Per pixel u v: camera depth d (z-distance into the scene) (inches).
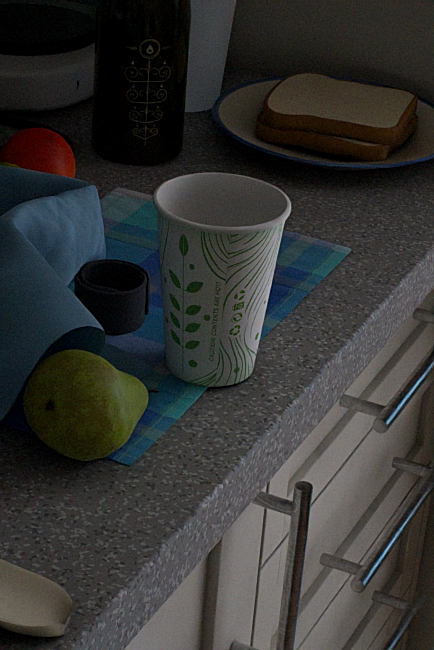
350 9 55.95
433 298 55.90
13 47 53.86
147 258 44.67
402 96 53.12
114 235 45.82
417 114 54.09
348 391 49.41
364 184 50.18
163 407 38.03
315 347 41.05
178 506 34.67
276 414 38.16
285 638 43.43
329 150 51.05
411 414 57.45
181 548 34.23
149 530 33.85
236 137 50.61
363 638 58.83
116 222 46.58
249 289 37.61
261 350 40.74
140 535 33.68
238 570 43.34
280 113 51.09
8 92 52.51
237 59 58.70
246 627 45.39
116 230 46.11
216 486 35.44
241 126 52.17
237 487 36.44
